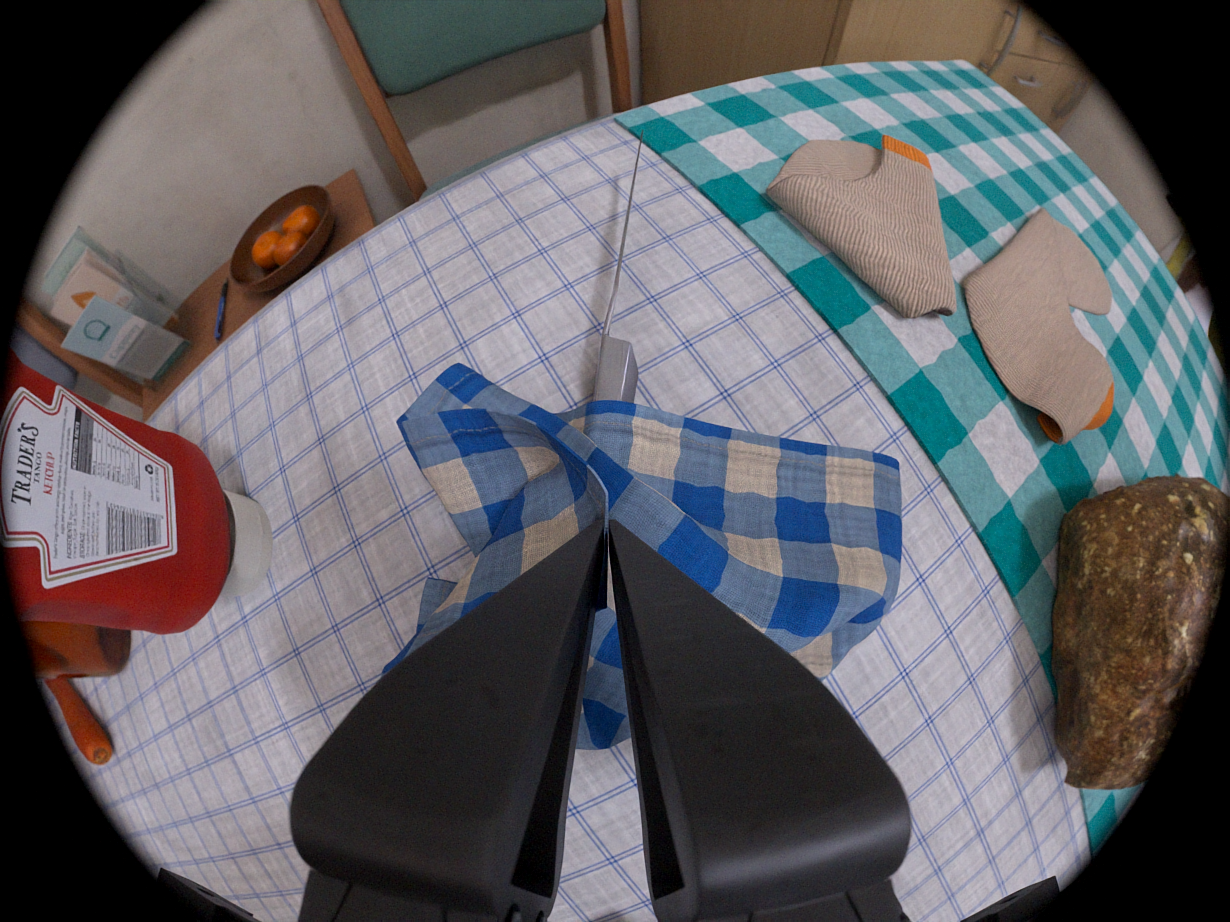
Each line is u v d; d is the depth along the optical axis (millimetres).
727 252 189
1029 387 154
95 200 279
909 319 173
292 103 416
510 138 714
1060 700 115
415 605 155
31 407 53
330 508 167
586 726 125
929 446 157
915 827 118
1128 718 73
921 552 150
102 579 72
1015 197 198
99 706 139
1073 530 123
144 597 88
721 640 52
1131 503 99
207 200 445
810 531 146
